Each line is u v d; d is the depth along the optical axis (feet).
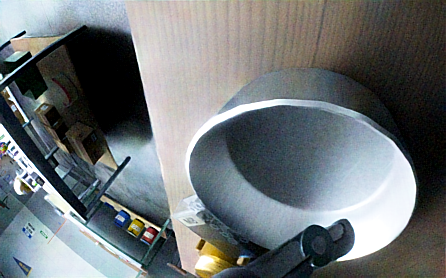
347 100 0.169
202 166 0.429
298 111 0.316
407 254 0.303
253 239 0.474
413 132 0.185
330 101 0.171
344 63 0.221
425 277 0.256
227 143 0.465
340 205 0.379
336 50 0.218
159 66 0.438
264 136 0.399
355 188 0.328
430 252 0.221
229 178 0.500
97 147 7.083
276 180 0.463
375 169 0.270
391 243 0.337
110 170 10.676
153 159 7.406
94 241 12.610
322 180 0.376
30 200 15.116
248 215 0.497
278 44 0.271
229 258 0.895
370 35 0.166
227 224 0.484
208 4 0.286
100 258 11.963
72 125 7.440
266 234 0.474
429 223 0.210
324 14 0.195
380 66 0.181
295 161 0.392
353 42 0.192
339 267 0.571
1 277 10.926
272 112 0.350
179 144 0.602
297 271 0.176
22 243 12.910
